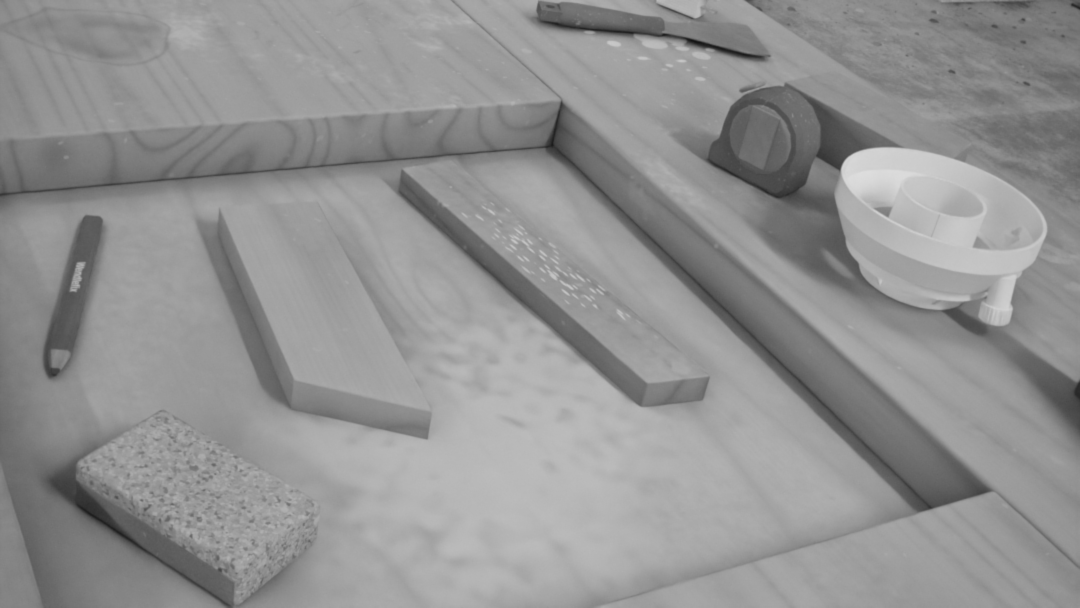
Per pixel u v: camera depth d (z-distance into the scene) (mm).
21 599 556
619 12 1243
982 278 855
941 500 779
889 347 851
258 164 991
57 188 923
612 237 1005
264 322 808
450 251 947
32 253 855
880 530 694
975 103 3669
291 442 742
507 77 1113
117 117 936
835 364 846
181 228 911
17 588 561
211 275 869
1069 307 941
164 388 763
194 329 816
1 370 750
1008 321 873
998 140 3465
